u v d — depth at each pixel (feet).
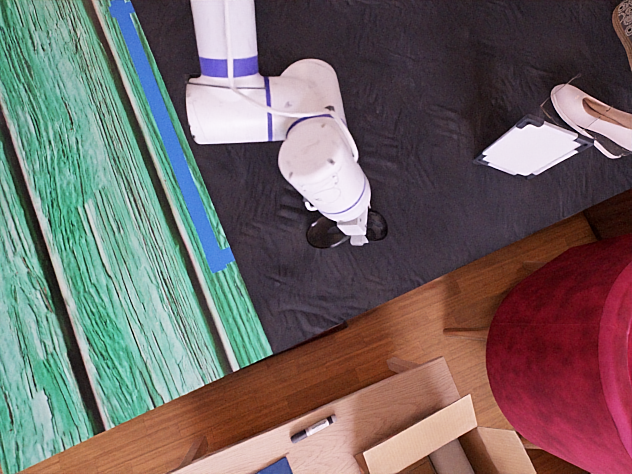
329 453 3.462
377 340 5.113
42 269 2.409
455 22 3.229
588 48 3.340
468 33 3.220
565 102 3.034
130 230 2.527
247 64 1.775
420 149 2.918
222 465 3.337
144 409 2.304
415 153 2.905
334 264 2.639
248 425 4.694
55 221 2.482
